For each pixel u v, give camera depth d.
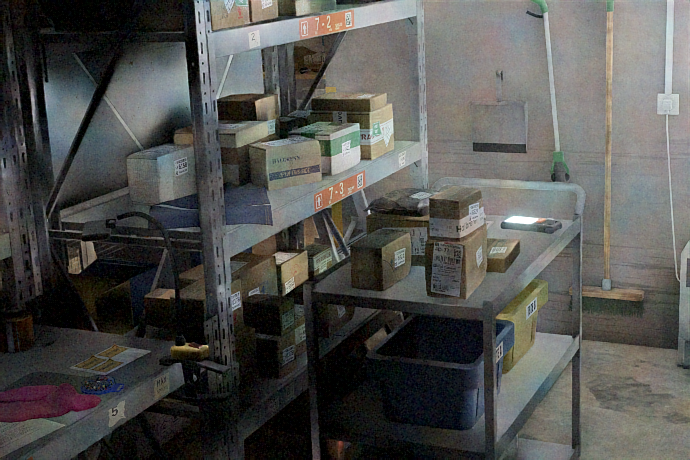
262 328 2.885
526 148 4.816
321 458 2.944
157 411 2.752
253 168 2.999
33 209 2.679
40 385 2.285
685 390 4.363
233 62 3.475
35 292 2.742
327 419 2.966
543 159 4.826
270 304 2.855
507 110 4.780
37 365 2.404
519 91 4.797
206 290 2.522
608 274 4.773
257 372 2.858
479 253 2.788
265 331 2.882
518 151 4.837
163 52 3.212
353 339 3.201
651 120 4.592
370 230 3.027
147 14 2.522
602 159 4.718
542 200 4.874
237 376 2.774
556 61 4.698
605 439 3.976
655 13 4.482
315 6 2.922
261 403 2.734
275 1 2.786
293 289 3.251
